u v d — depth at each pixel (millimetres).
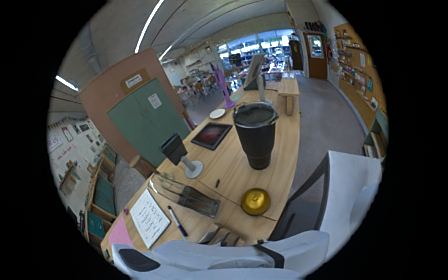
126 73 1066
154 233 194
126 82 901
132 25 1001
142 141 1191
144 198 336
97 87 709
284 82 489
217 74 603
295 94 358
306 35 1582
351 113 858
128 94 931
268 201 194
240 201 251
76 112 1485
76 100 1114
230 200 264
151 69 1399
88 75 1089
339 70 1059
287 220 481
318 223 98
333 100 1391
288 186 225
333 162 181
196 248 66
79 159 1012
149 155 1290
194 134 621
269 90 748
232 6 1859
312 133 1185
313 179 309
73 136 997
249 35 4148
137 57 1112
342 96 1287
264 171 297
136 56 1090
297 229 333
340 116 1029
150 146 1294
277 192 228
